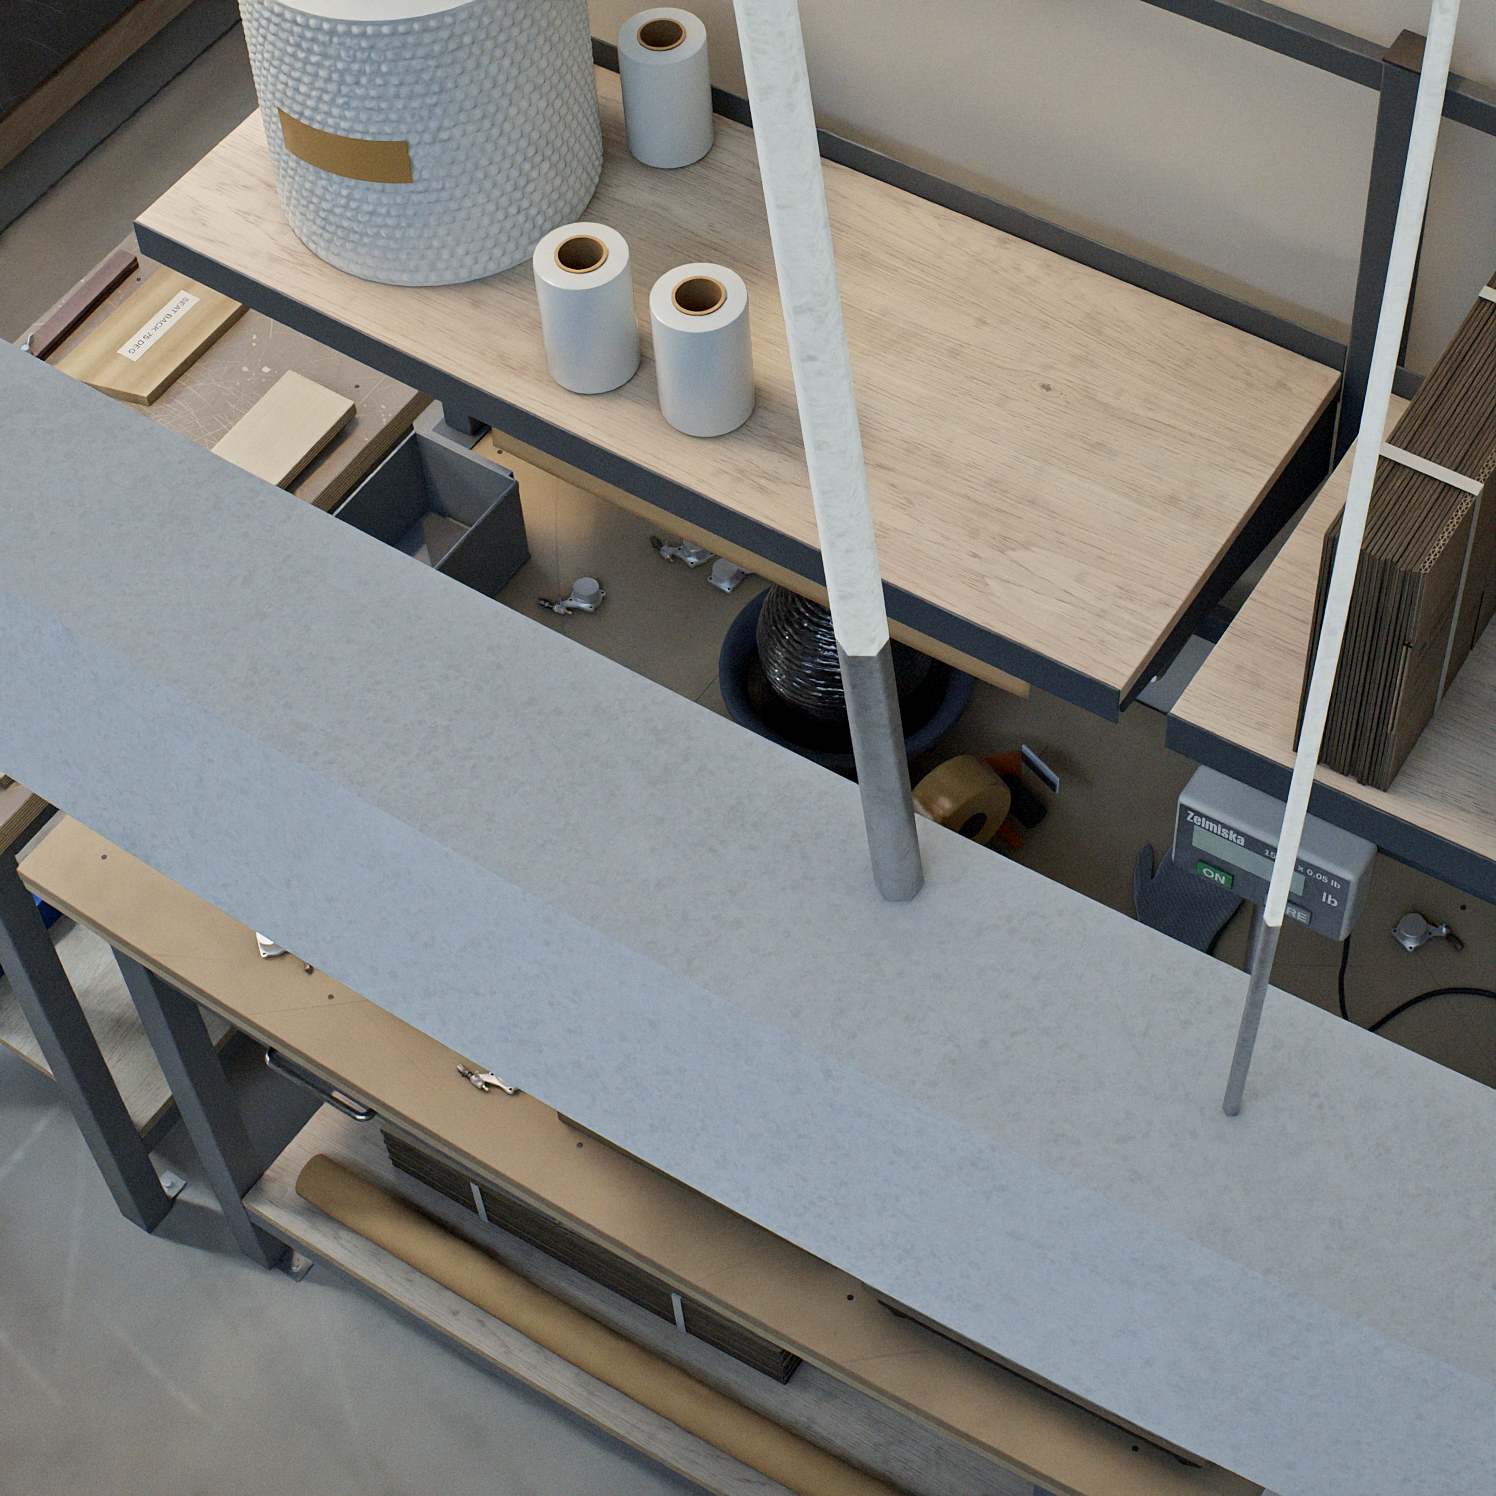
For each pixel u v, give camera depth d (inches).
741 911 27.98
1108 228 104.67
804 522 94.23
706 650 123.75
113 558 31.38
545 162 101.03
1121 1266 25.75
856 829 28.60
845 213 104.13
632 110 104.72
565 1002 28.43
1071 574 92.28
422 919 29.15
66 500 32.00
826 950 27.63
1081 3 98.47
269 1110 148.00
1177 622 91.76
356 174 98.84
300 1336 138.57
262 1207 135.35
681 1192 105.66
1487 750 86.65
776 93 22.39
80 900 115.57
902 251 102.69
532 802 28.97
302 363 136.41
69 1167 145.56
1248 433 96.10
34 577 31.23
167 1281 140.79
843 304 100.99
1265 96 96.31
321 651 30.40
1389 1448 24.79
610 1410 127.42
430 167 98.51
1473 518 81.27
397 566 31.18
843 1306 102.04
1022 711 120.83
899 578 92.46
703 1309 127.09
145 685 30.32
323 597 30.92
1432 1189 25.43
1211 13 91.79
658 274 102.37
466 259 101.72
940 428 96.83
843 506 24.90
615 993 28.02
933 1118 26.37
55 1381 136.62
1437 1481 24.62
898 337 99.80
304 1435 134.62
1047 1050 26.73
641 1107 28.35
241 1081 149.27
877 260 102.42
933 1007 27.13
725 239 103.45
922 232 103.31
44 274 192.71
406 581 31.03
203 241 104.48
